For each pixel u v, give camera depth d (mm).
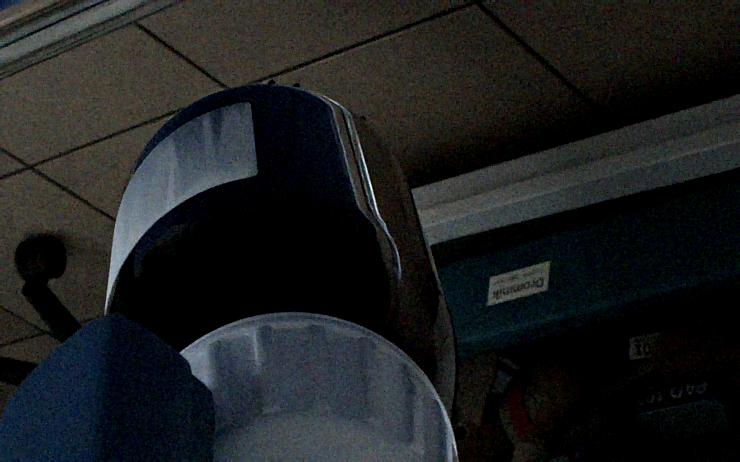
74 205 2147
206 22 1769
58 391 157
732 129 1570
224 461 164
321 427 163
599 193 1686
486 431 1863
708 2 1589
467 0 1660
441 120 1847
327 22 1733
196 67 1846
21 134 2023
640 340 1726
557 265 1724
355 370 172
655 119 1661
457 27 1701
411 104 1832
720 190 1609
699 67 1679
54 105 1956
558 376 1724
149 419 150
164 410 152
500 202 1741
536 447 1735
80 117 1969
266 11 1735
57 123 1989
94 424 149
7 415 163
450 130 1861
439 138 1878
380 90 1820
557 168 1727
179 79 1869
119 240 223
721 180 1617
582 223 1723
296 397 166
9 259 2300
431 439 171
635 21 1637
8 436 160
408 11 1693
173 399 154
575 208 1717
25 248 2220
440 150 1898
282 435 163
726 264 1573
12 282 2357
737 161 1592
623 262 1664
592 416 1766
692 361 1590
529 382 1843
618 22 1643
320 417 163
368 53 1766
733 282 1576
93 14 526
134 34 1810
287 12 1730
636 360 1727
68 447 149
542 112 1799
